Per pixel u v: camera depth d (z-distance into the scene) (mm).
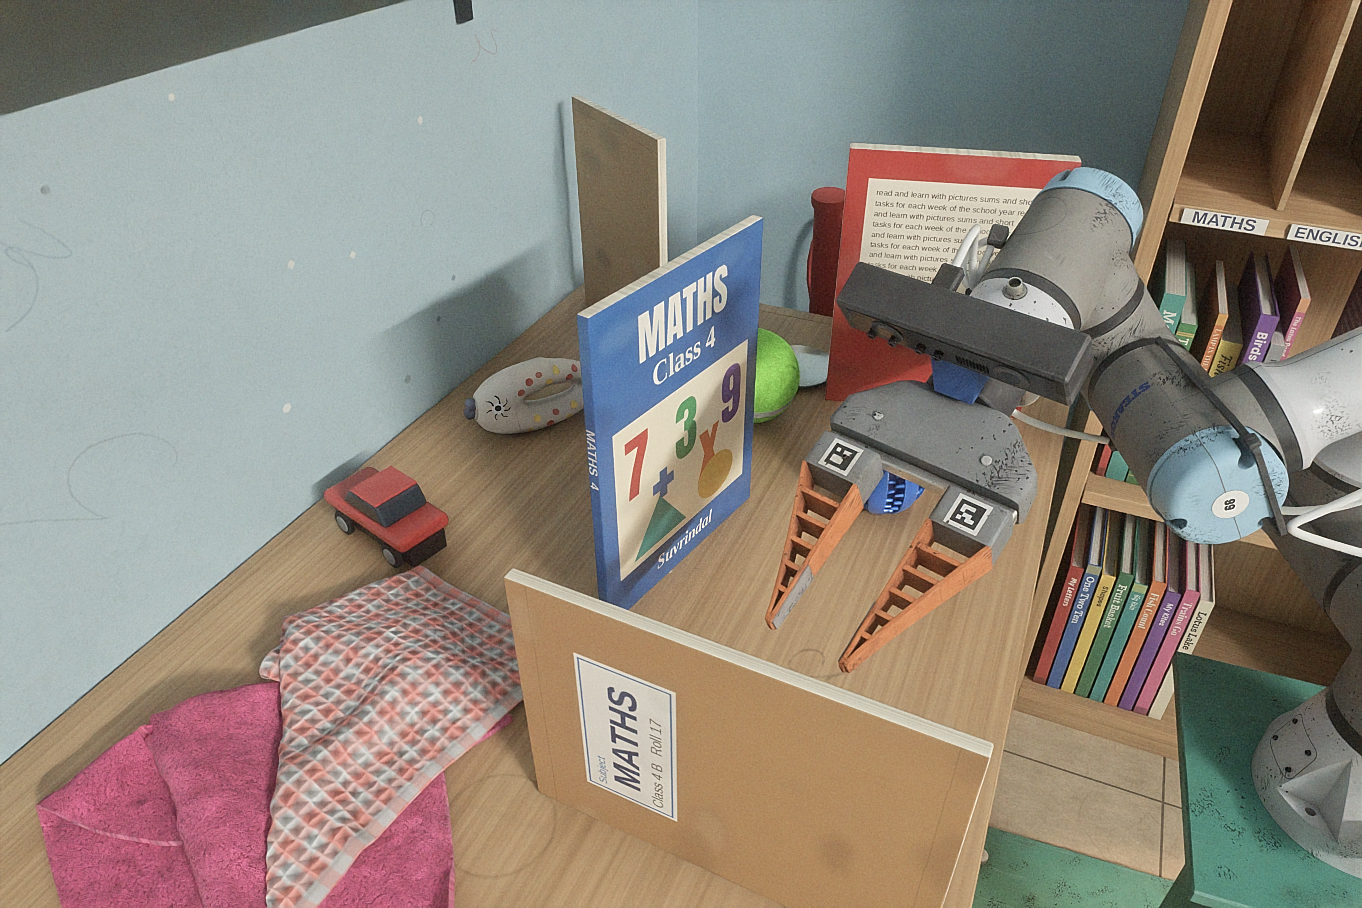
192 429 622
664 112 1178
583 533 716
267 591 665
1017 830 1158
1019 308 495
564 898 479
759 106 1233
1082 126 1084
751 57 1202
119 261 544
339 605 629
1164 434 476
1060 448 806
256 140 614
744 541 708
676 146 1236
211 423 636
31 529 532
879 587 666
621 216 897
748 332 650
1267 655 1262
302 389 709
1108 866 1104
